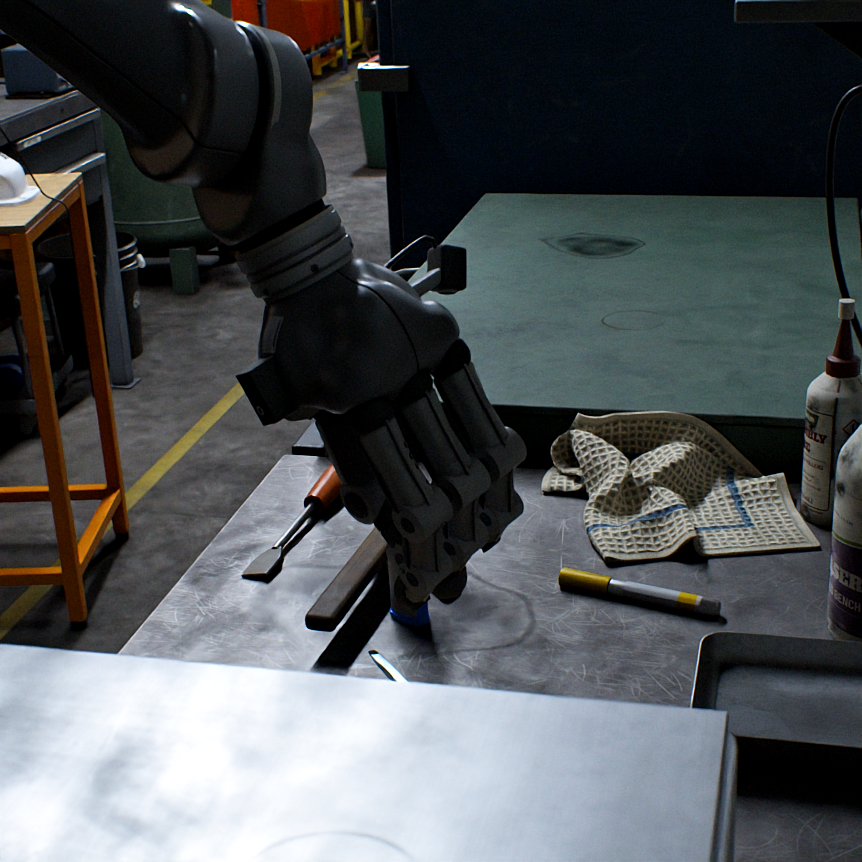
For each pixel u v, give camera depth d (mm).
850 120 2358
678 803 457
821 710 1070
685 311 1774
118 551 3419
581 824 449
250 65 741
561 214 2233
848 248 1993
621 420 1490
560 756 483
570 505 1435
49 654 558
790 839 956
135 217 5172
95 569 3337
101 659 553
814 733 1044
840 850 944
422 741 494
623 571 1305
